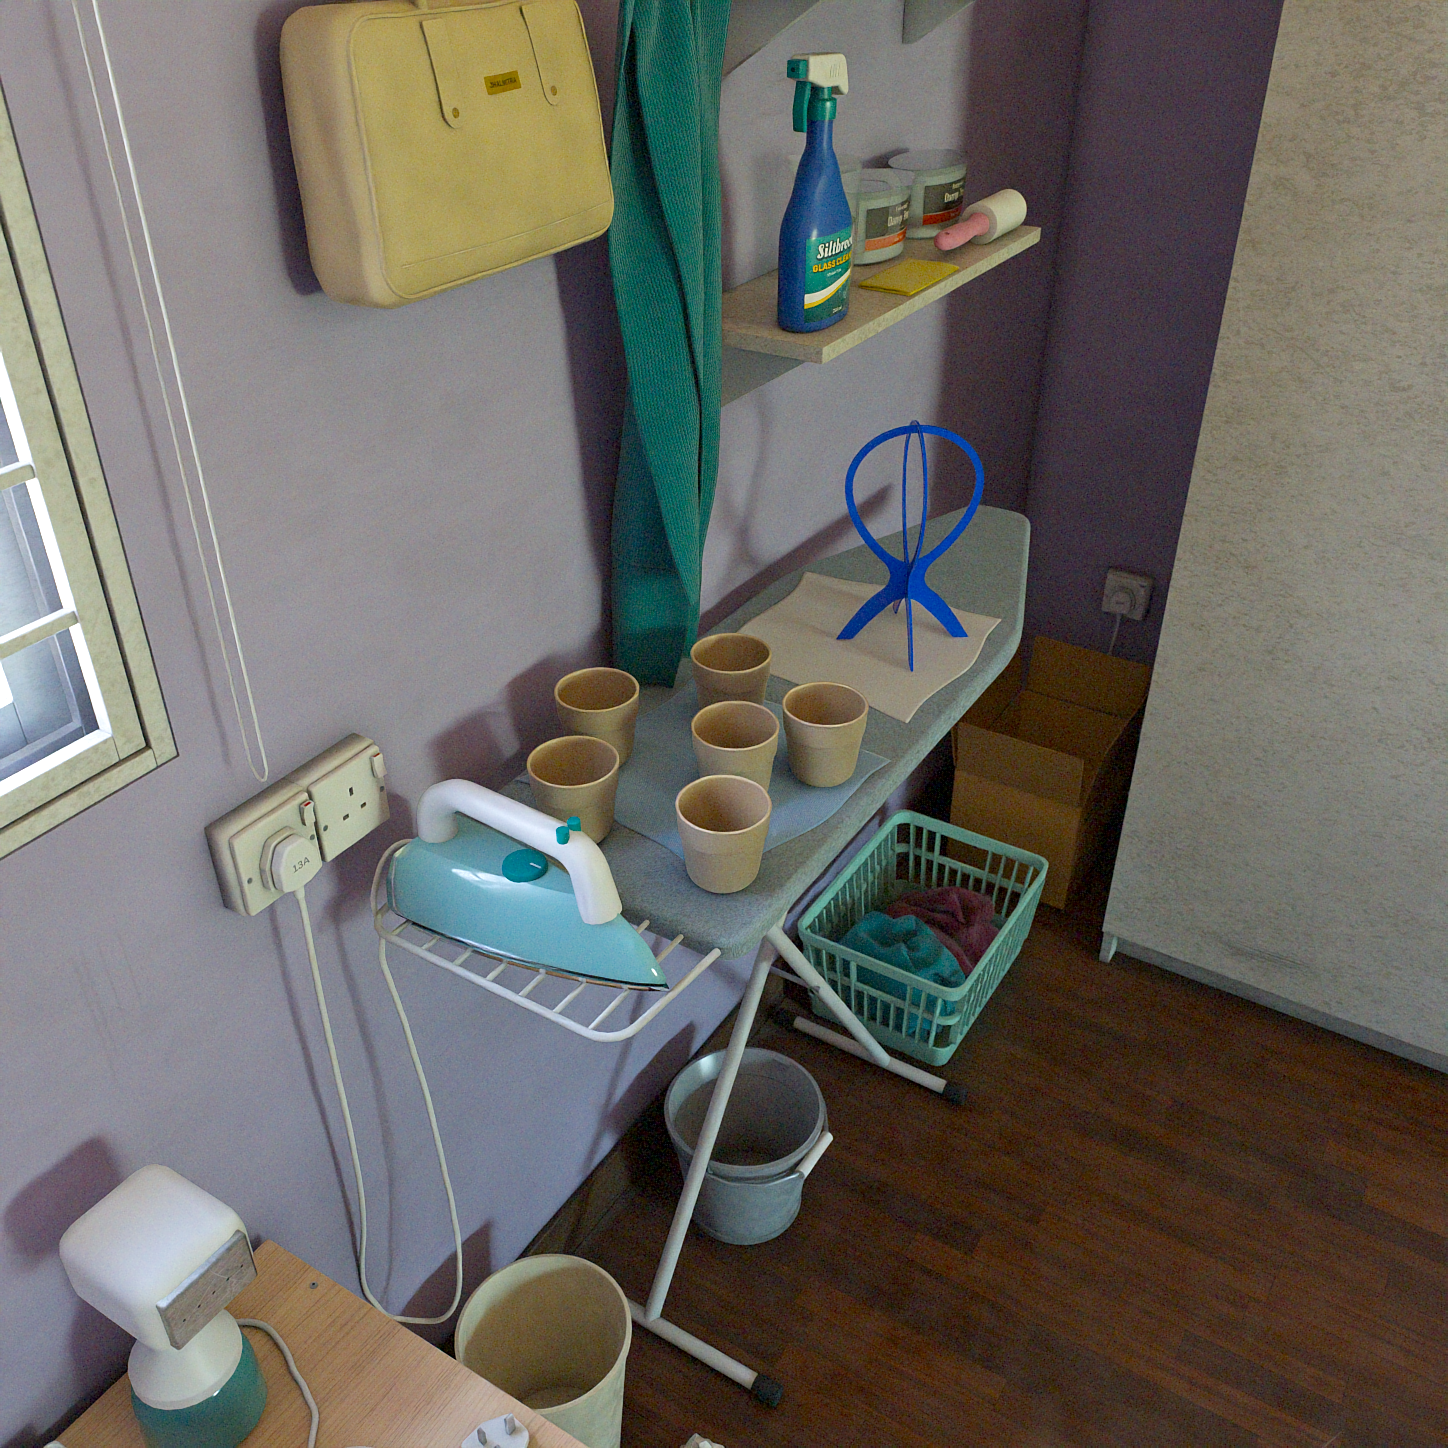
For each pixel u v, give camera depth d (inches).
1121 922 95.56
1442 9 62.00
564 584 59.54
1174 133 92.63
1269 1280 77.20
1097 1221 80.48
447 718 55.32
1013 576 73.96
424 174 39.98
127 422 38.98
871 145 71.61
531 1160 72.19
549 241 45.12
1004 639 68.16
